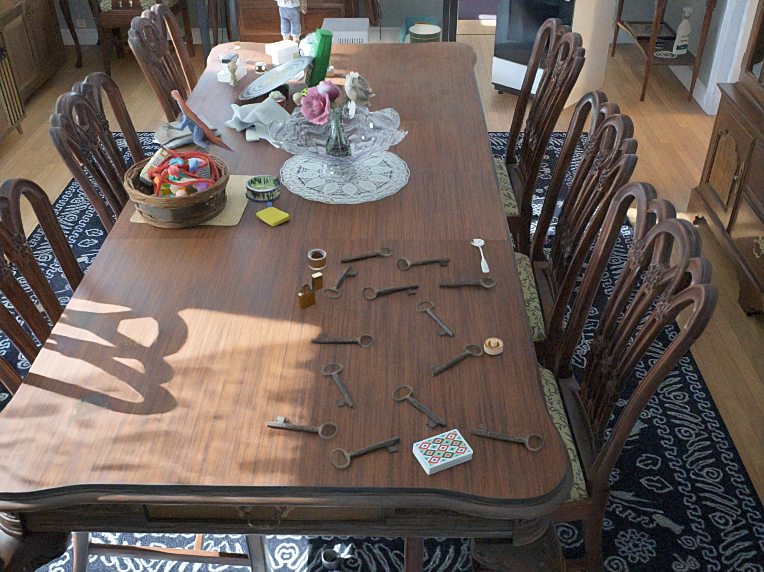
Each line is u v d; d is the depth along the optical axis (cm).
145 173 212.3
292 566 211.8
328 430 146.6
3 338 293.4
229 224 208.3
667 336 291.1
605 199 192.1
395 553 214.9
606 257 189.7
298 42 317.4
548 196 243.6
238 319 174.8
